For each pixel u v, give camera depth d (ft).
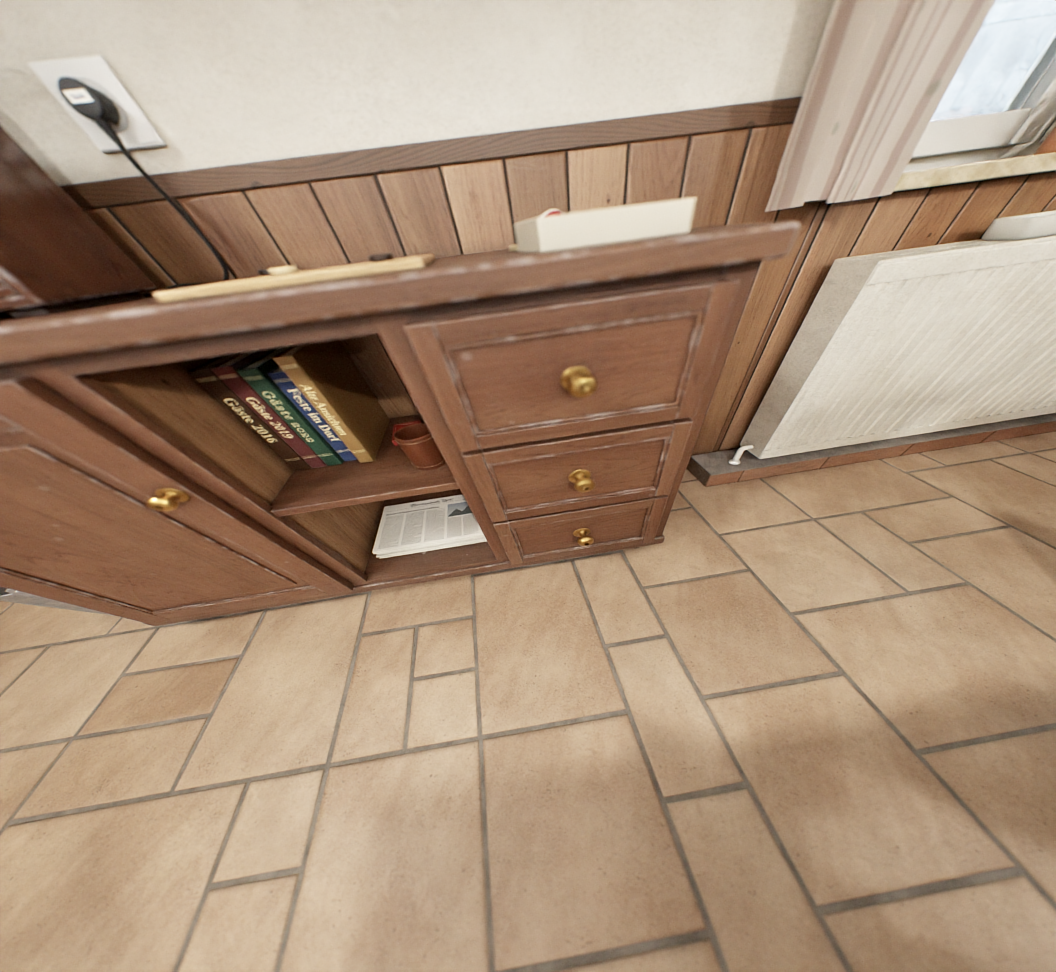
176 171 1.531
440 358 1.197
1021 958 1.250
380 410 2.513
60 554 1.749
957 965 1.252
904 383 2.758
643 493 2.084
